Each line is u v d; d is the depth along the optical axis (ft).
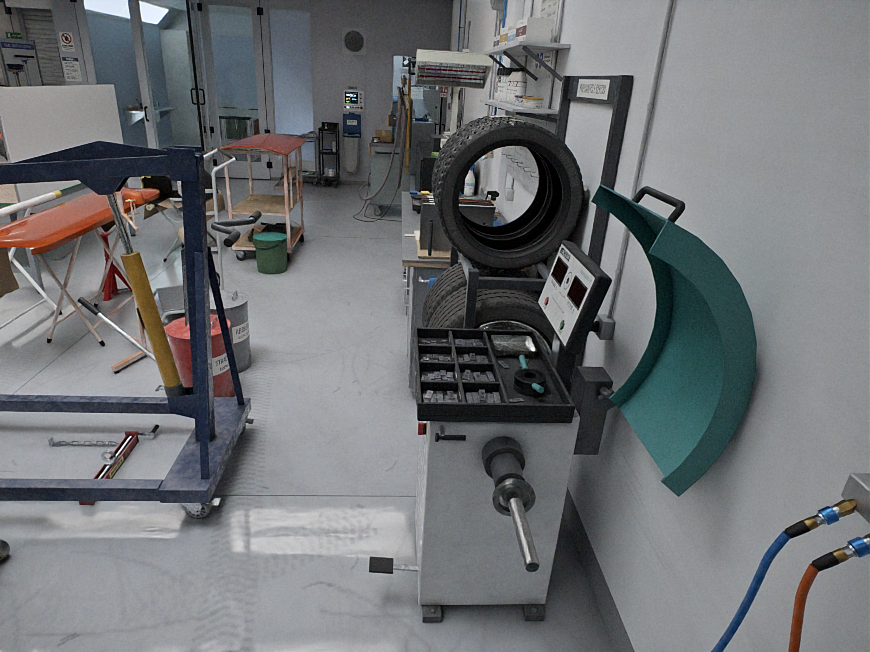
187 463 8.128
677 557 5.149
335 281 17.497
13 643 6.179
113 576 7.052
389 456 9.594
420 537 6.687
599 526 7.067
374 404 11.084
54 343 12.670
